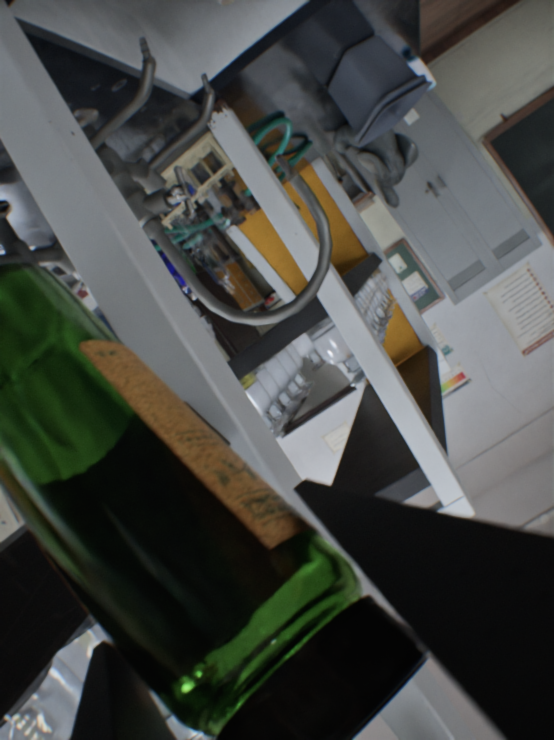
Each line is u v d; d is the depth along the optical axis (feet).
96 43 1.880
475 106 15.577
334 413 18.873
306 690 0.203
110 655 0.255
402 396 3.020
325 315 3.137
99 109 2.130
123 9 2.523
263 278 29.135
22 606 0.596
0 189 2.140
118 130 2.417
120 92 2.117
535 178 15.685
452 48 15.260
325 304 2.988
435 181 14.973
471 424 17.984
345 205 5.899
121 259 1.158
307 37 2.762
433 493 18.633
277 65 2.887
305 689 0.204
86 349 0.304
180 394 1.204
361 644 0.218
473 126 15.745
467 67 15.318
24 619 0.585
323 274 2.045
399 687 0.208
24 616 0.588
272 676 0.208
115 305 1.186
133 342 1.198
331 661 0.210
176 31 2.667
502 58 15.012
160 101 2.428
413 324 6.056
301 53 2.926
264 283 29.189
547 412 17.211
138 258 1.169
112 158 2.083
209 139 3.188
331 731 0.194
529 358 17.076
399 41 3.741
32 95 1.111
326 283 2.960
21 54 1.135
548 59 14.701
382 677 0.208
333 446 19.160
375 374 3.022
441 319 17.394
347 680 0.205
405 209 15.355
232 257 4.843
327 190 5.922
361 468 3.925
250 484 0.268
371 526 0.220
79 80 1.840
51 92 1.181
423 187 15.099
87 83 1.894
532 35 14.613
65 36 1.665
